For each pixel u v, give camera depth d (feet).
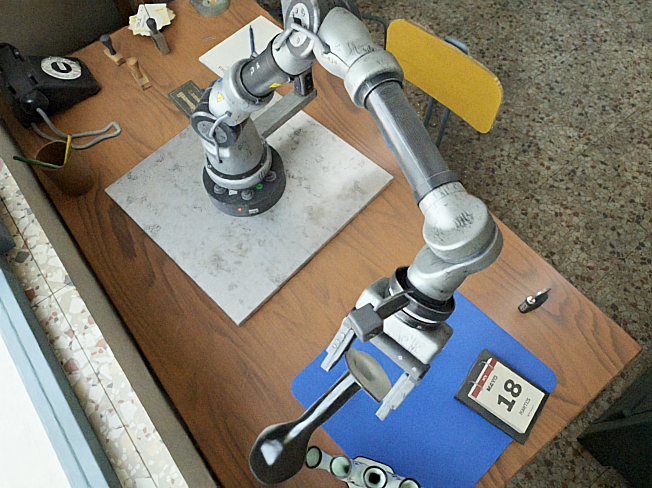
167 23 4.090
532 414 2.540
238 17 4.197
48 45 7.426
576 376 2.696
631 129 6.440
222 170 2.919
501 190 6.121
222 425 2.679
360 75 1.580
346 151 3.410
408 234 3.154
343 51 1.662
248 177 2.956
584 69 6.961
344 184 3.285
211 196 3.123
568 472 4.656
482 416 2.599
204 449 2.628
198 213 3.243
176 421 2.716
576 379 2.689
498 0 7.715
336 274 3.053
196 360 2.852
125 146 3.614
